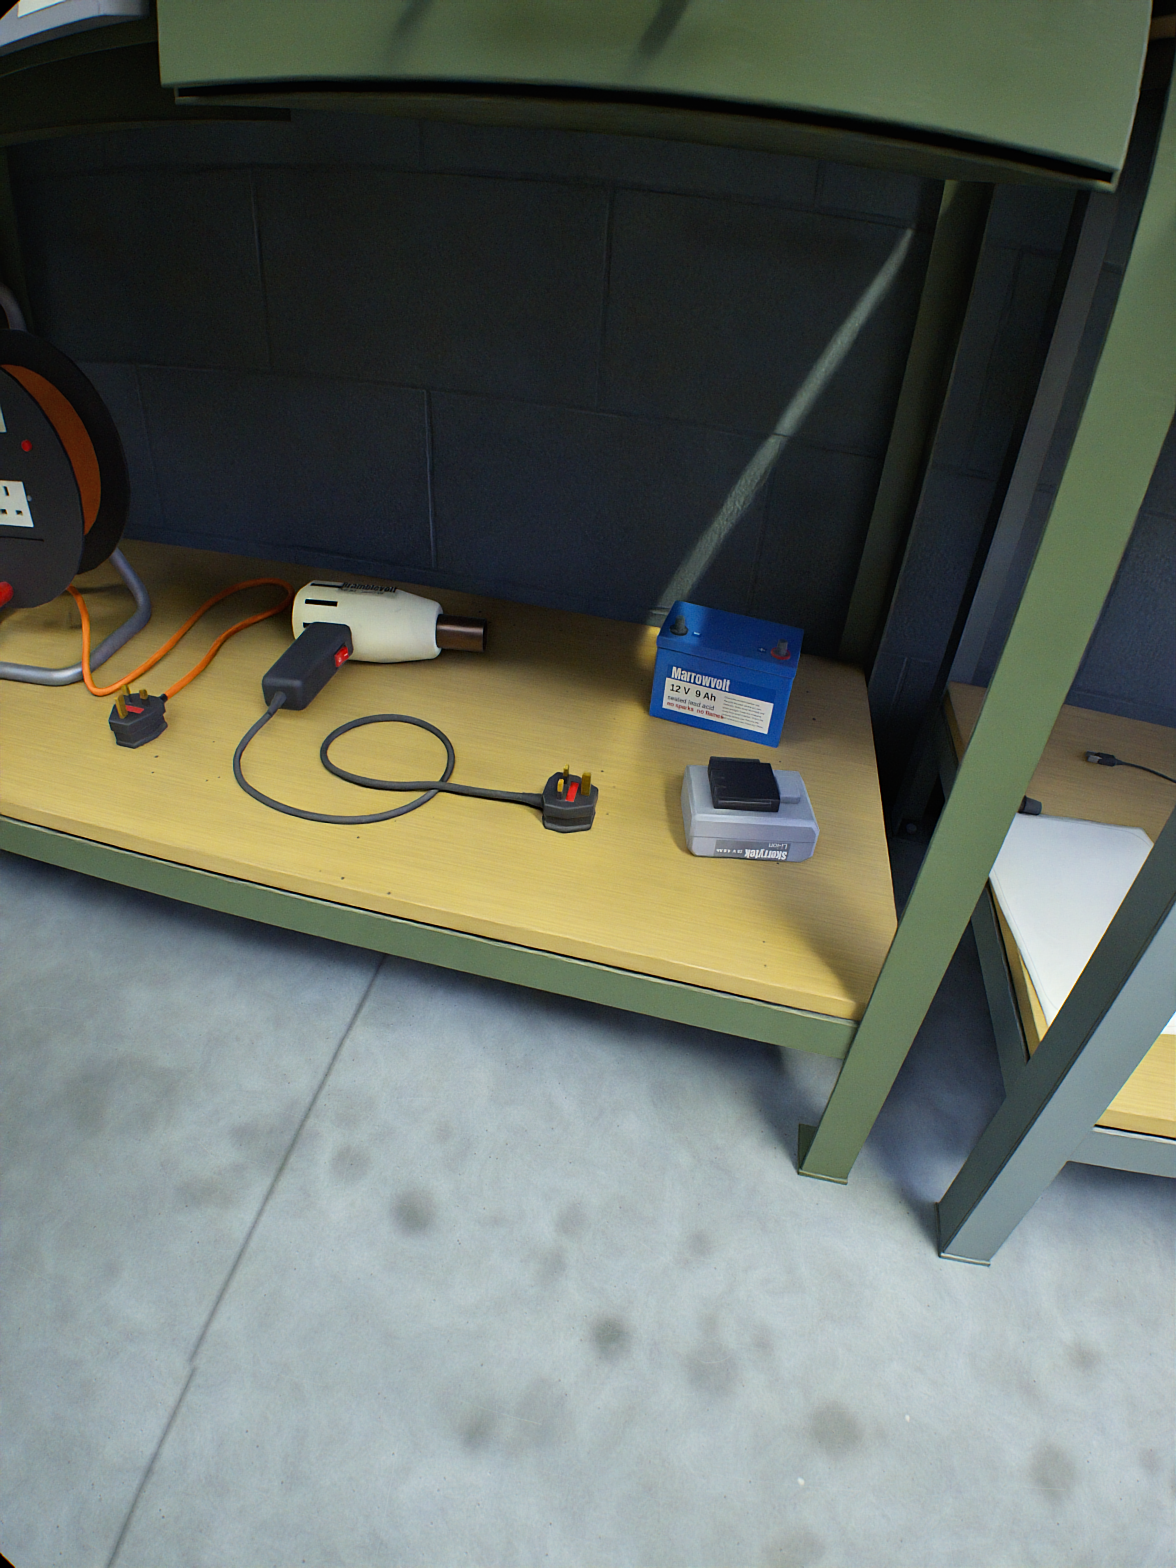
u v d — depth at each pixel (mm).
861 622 1002
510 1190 709
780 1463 560
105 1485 498
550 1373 599
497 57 315
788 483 959
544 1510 528
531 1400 583
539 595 1107
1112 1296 661
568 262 874
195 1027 803
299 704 807
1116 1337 633
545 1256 668
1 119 439
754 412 923
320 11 314
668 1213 705
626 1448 563
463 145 826
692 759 839
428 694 891
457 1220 685
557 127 650
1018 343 823
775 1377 607
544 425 980
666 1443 567
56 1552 451
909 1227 707
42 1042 766
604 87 317
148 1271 620
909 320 836
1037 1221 715
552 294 896
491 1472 544
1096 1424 579
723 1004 641
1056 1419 584
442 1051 810
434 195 860
